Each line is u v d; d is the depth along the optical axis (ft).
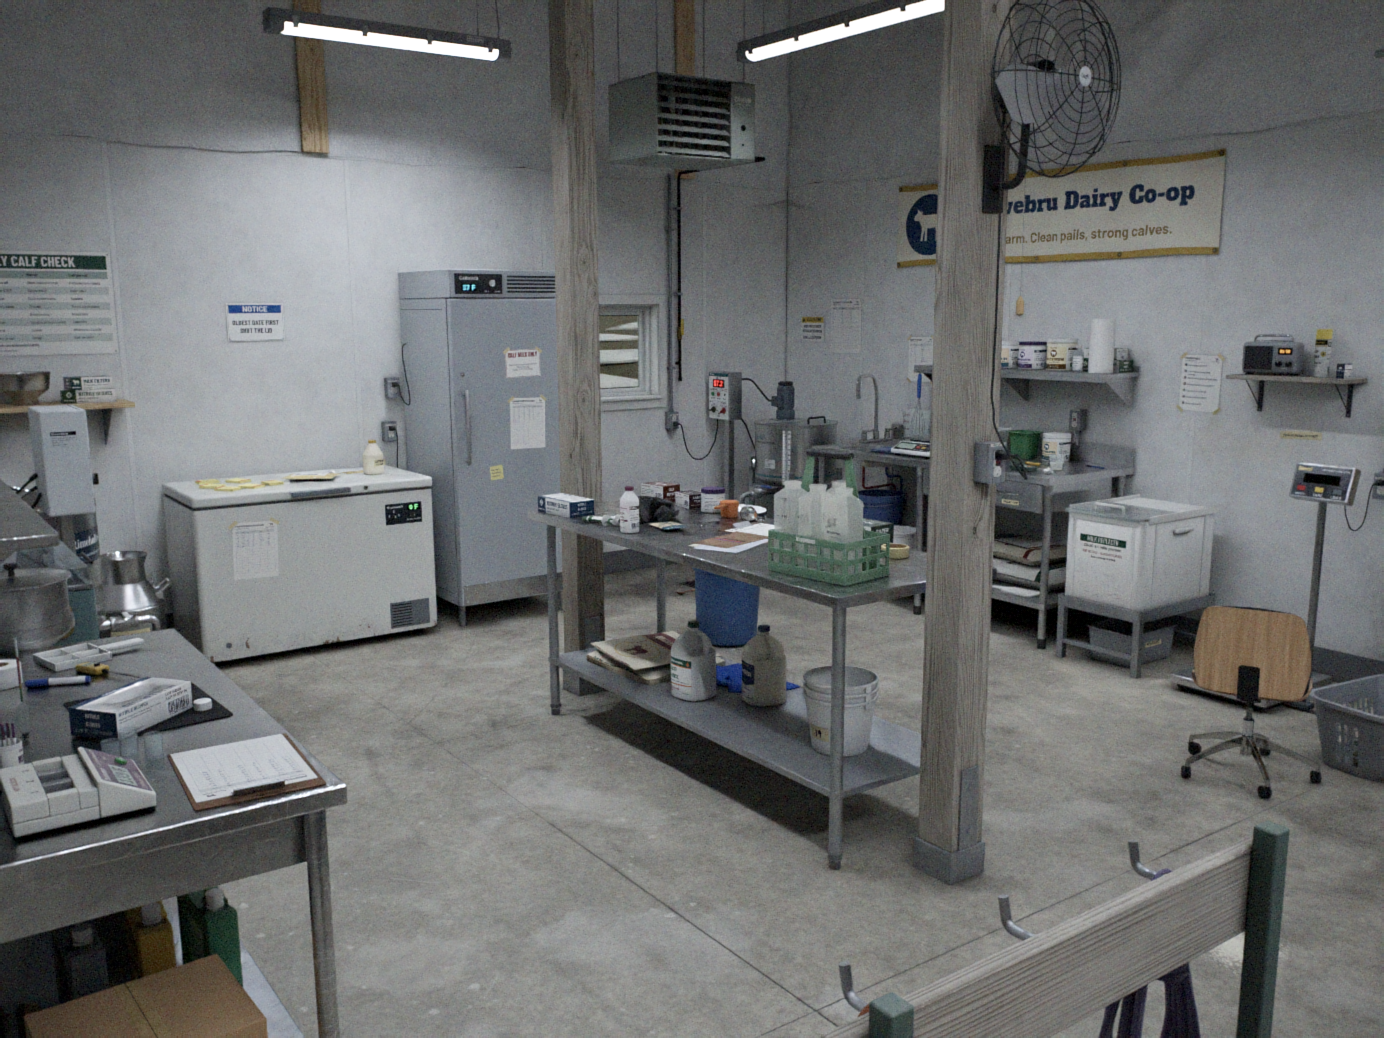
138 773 7.130
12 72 18.411
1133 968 3.556
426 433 22.046
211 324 20.756
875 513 24.133
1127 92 20.093
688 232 26.197
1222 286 19.280
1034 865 12.455
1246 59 18.341
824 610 23.000
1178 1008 4.132
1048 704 17.500
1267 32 18.030
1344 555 18.159
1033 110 10.090
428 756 15.571
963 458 11.307
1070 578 19.513
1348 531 18.072
